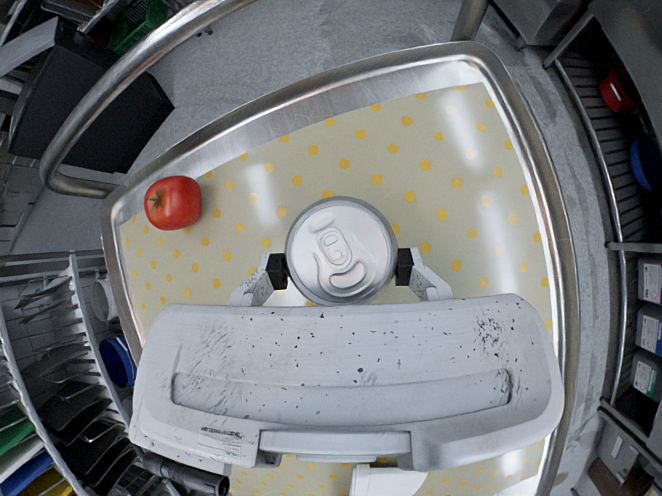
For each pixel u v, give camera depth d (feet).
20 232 6.408
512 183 0.654
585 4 0.996
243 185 0.814
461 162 0.683
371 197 0.741
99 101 0.408
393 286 0.744
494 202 0.671
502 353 0.282
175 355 0.325
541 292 0.650
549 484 0.583
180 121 3.919
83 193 0.752
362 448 0.198
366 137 0.732
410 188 0.718
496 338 0.299
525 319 0.306
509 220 0.664
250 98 3.634
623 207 2.477
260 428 0.250
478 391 0.259
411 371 0.289
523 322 0.304
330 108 0.755
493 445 0.178
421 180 0.711
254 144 0.809
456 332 0.317
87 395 2.169
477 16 0.456
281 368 0.309
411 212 0.722
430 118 0.691
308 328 0.349
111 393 2.363
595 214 2.665
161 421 0.247
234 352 0.328
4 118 2.034
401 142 0.714
